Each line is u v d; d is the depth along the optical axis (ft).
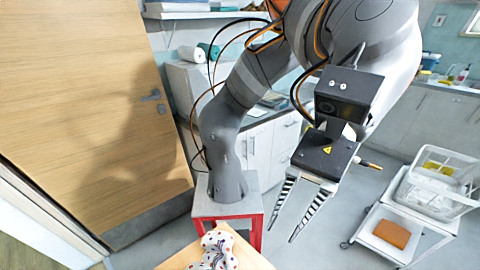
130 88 3.628
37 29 2.584
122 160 4.237
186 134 4.721
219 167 2.704
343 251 5.554
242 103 2.200
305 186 7.552
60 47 2.799
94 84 3.260
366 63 0.841
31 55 2.666
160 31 3.834
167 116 4.377
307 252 5.526
